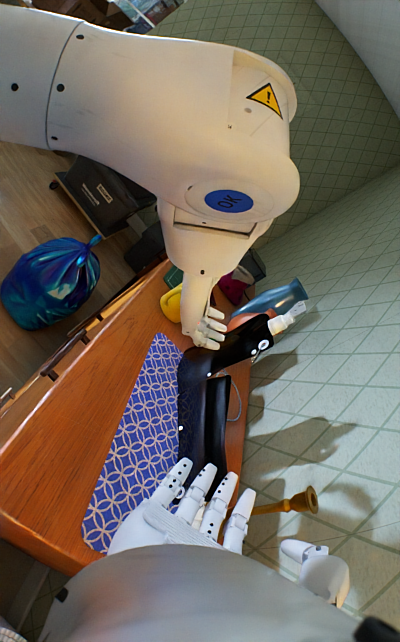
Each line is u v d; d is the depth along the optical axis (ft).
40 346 3.956
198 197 0.530
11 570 1.991
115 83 0.341
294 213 6.943
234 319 2.702
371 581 0.843
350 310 2.803
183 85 0.364
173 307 2.125
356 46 4.380
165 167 0.447
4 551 2.075
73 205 6.244
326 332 2.806
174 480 0.608
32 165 5.577
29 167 5.463
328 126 5.696
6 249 4.152
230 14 4.770
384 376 1.854
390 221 3.692
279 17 4.578
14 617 1.554
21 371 3.503
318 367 2.473
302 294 2.881
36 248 3.597
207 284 0.985
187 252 0.846
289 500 1.264
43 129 0.376
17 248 4.362
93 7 4.066
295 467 1.766
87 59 0.314
